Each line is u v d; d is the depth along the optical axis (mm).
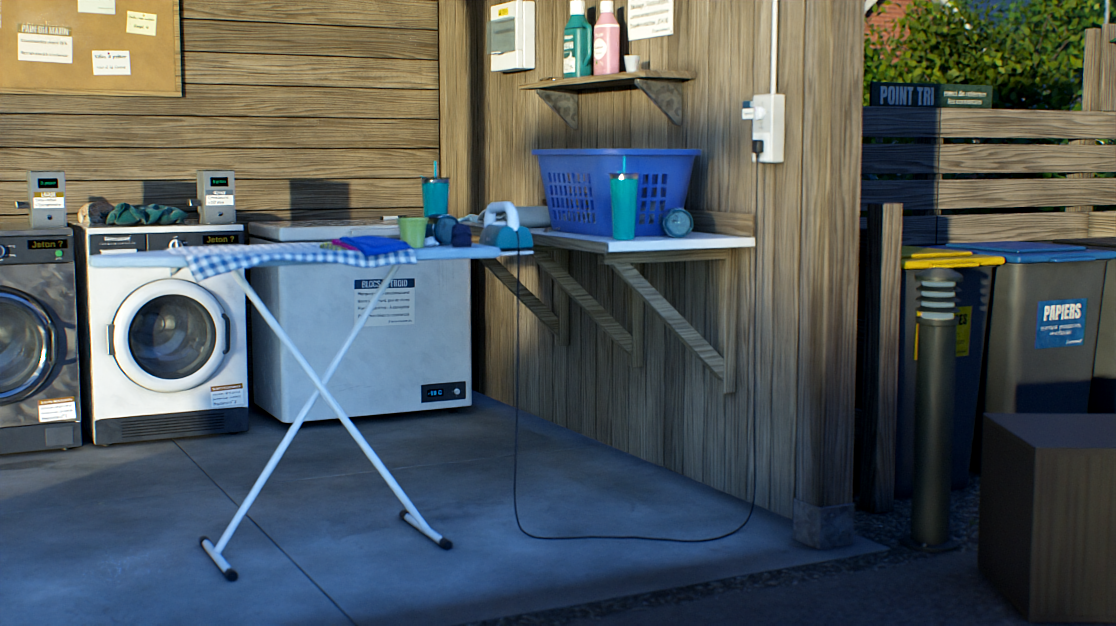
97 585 3518
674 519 4159
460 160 6106
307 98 6006
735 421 4197
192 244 5229
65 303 5037
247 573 3620
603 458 4993
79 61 5535
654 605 3380
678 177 4076
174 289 5172
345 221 5863
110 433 5164
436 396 5760
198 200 5385
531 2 5314
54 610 3325
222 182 5334
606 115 4846
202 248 3747
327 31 6018
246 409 5401
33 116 5488
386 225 5581
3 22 5387
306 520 4144
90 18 5537
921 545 3855
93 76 5566
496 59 5485
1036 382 4641
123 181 5676
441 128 6296
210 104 5811
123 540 3928
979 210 11003
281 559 3745
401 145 6236
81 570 3645
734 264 4131
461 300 5772
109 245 5085
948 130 5157
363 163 6160
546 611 3335
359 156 6147
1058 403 4708
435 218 3916
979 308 4461
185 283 5199
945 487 3847
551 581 3554
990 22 14687
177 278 5222
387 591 3471
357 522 4122
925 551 3839
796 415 3916
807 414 3859
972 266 4363
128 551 3819
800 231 3854
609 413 4943
